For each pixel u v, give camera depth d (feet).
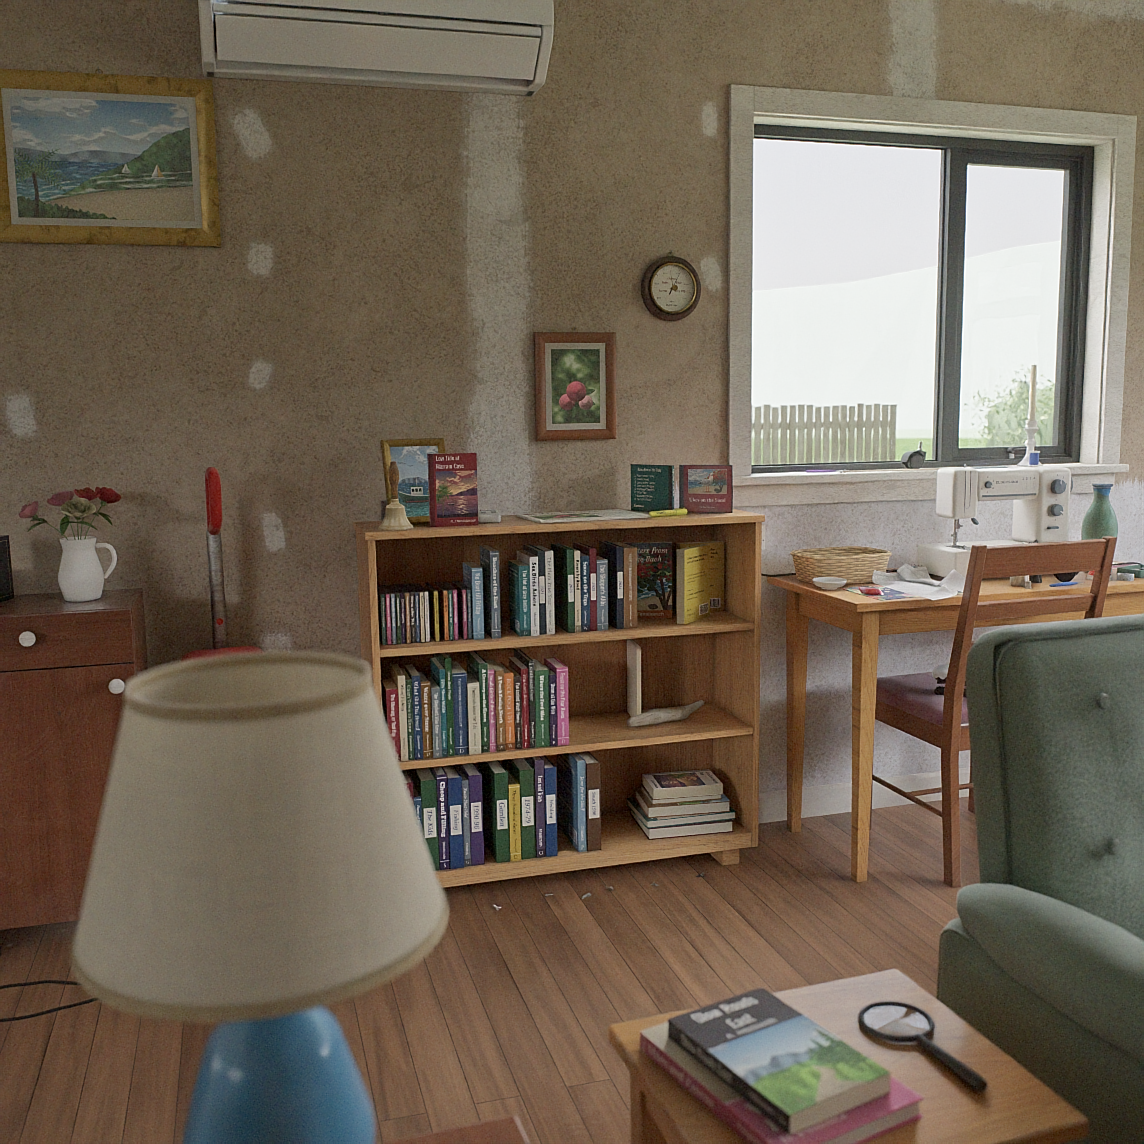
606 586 9.345
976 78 10.514
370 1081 6.801
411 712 8.945
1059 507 10.210
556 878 9.721
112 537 8.955
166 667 2.804
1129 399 11.501
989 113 10.544
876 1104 3.720
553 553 9.601
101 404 8.796
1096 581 9.382
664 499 9.770
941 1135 3.666
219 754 2.405
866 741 9.357
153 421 8.920
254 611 9.346
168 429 8.960
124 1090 6.728
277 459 9.228
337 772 2.505
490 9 8.522
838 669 10.979
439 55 8.625
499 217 9.458
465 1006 7.651
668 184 9.826
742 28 9.816
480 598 9.052
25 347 8.587
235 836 2.388
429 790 9.070
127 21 8.468
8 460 8.664
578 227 9.657
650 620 9.797
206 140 8.690
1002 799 5.034
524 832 9.357
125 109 8.523
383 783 2.625
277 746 2.433
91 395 8.766
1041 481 10.183
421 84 8.973
